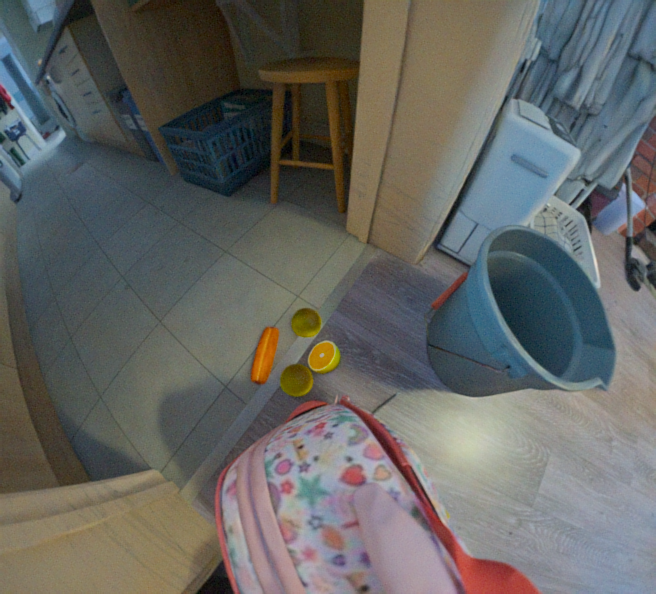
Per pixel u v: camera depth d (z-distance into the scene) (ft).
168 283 2.187
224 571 1.031
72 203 3.225
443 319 1.566
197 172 2.682
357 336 1.908
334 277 2.179
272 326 1.959
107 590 0.351
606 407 1.409
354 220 2.239
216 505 0.422
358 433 0.524
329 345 1.712
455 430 1.521
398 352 1.836
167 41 1.763
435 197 1.524
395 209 1.839
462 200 1.820
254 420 1.602
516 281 1.517
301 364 1.744
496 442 1.441
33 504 0.408
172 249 2.408
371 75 1.069
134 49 1.539
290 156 3.245
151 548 0.706
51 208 3.291
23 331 1.775
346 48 1.969
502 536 1.064
